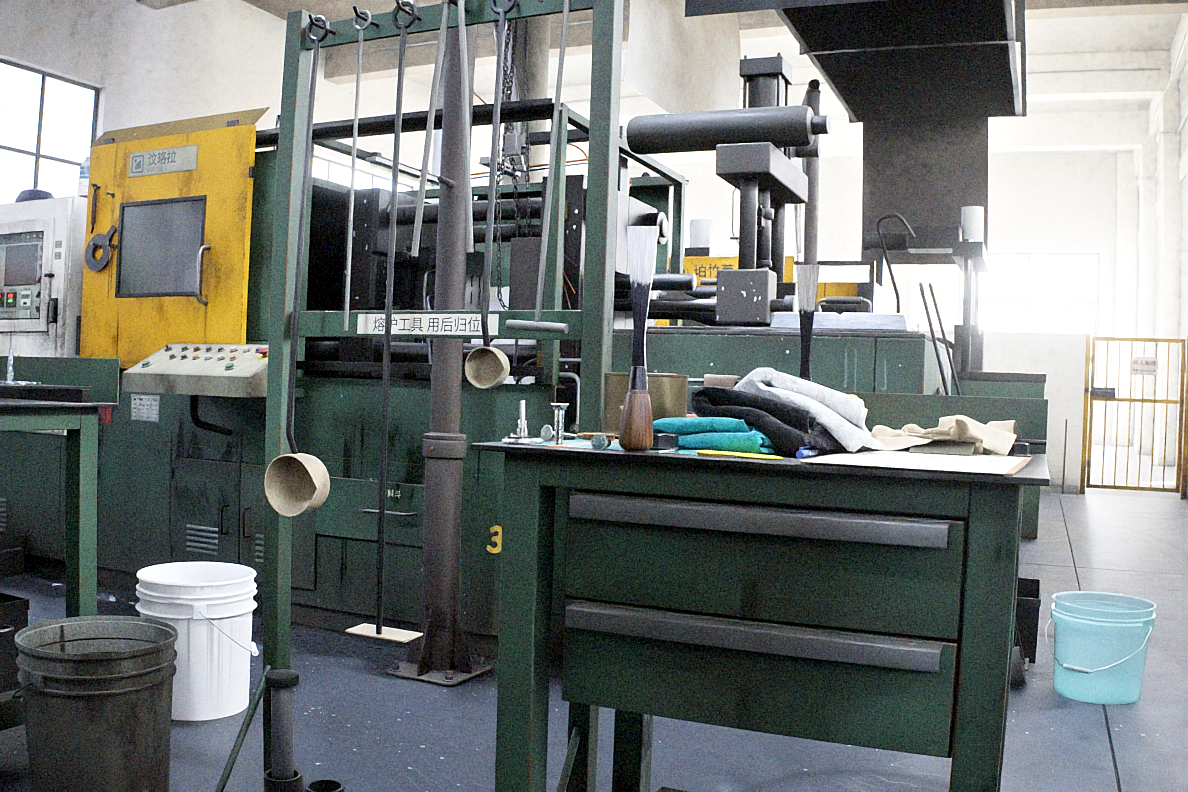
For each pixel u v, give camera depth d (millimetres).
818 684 1103
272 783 1808
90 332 3813
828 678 1099
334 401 3449
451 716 2628
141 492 3836
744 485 1139
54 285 3985
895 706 1069
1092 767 2300
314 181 3613
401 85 1802
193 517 3704
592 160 1687
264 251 3587
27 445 4079
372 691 2808
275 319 1960
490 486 3201
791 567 1117
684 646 1167
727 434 1213
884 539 1049
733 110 3236
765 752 2429
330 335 1924
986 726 1029
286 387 1964
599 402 1681
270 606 1965
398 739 2433
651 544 1184
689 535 1165
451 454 2979
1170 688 2949
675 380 1484
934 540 1028
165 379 3335
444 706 2709
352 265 3679
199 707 2468
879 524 1051
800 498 1113
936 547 1027
